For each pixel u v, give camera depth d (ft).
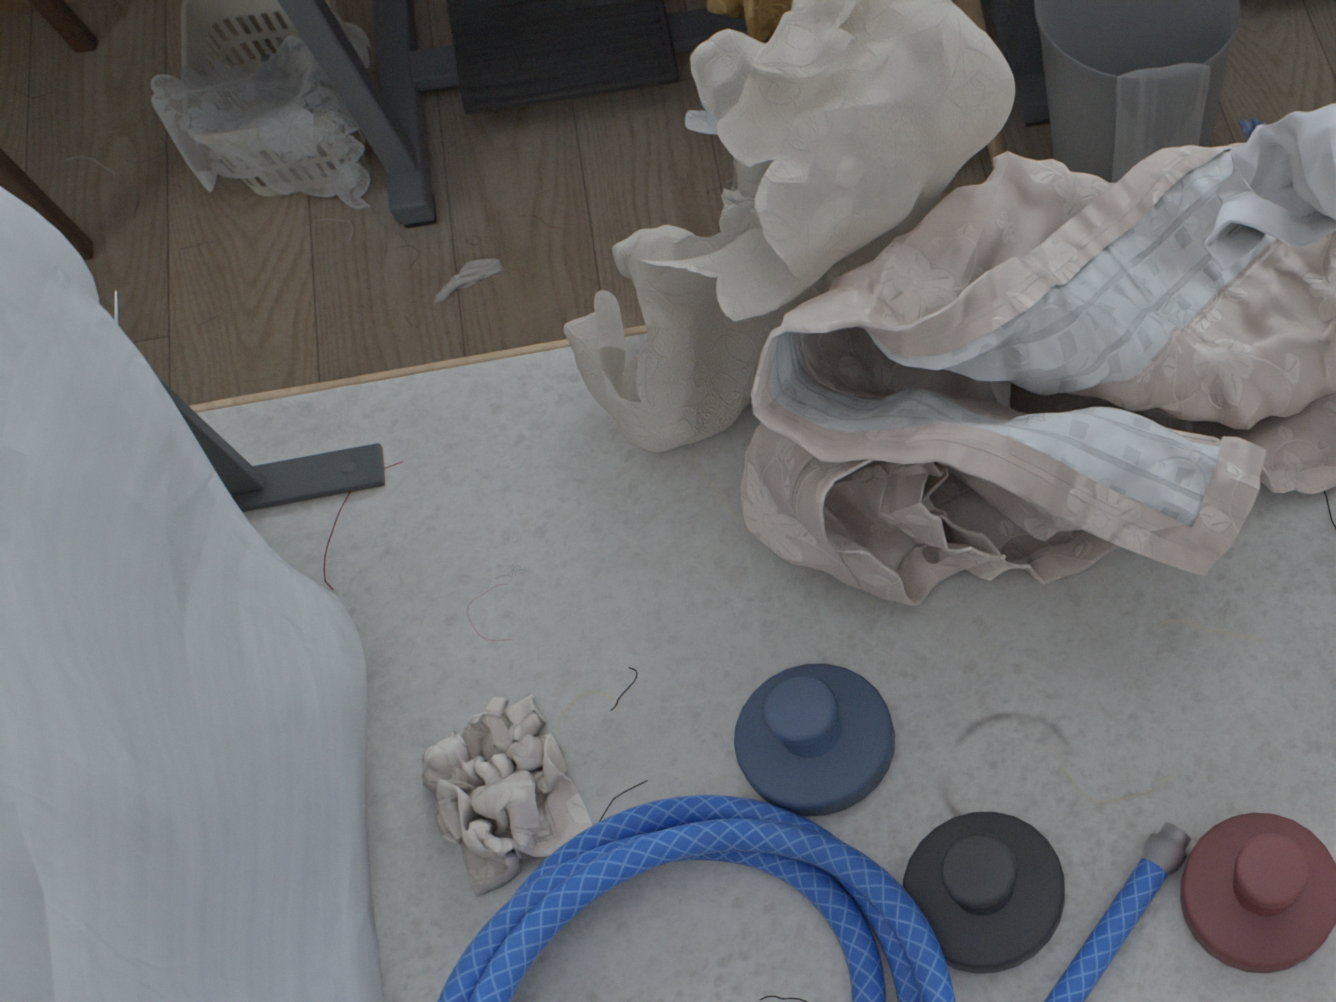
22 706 1.189
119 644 1.334
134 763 1.299
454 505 2.058
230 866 1.452
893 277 1.780
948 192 6.076
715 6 5.006
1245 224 1.856
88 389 1.384
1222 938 1.807
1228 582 2.067
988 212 1.903
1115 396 1.897
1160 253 2.073
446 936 1.819
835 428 1.675
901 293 1.786
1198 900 1.824
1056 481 1.693
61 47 6.161
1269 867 1.740
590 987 1.803
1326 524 2.112
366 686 1.832
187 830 1.369
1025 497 1.675
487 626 1.987
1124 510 1.749
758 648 1.993
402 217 5.785
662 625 2.000
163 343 5.608
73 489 1.326
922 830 1.902
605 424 2.122
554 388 2.142
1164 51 5.799
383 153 5.683
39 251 1.374
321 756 1.680
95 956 1.200
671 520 2.065
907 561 2.006
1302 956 1.808
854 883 1.773
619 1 5.983
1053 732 1.965
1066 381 1.802
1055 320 1.740
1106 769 1.947
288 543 2.023
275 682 1.609
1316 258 2.112
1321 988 1.845
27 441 1.285
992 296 1.668
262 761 1.542
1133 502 1.754
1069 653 2.012
